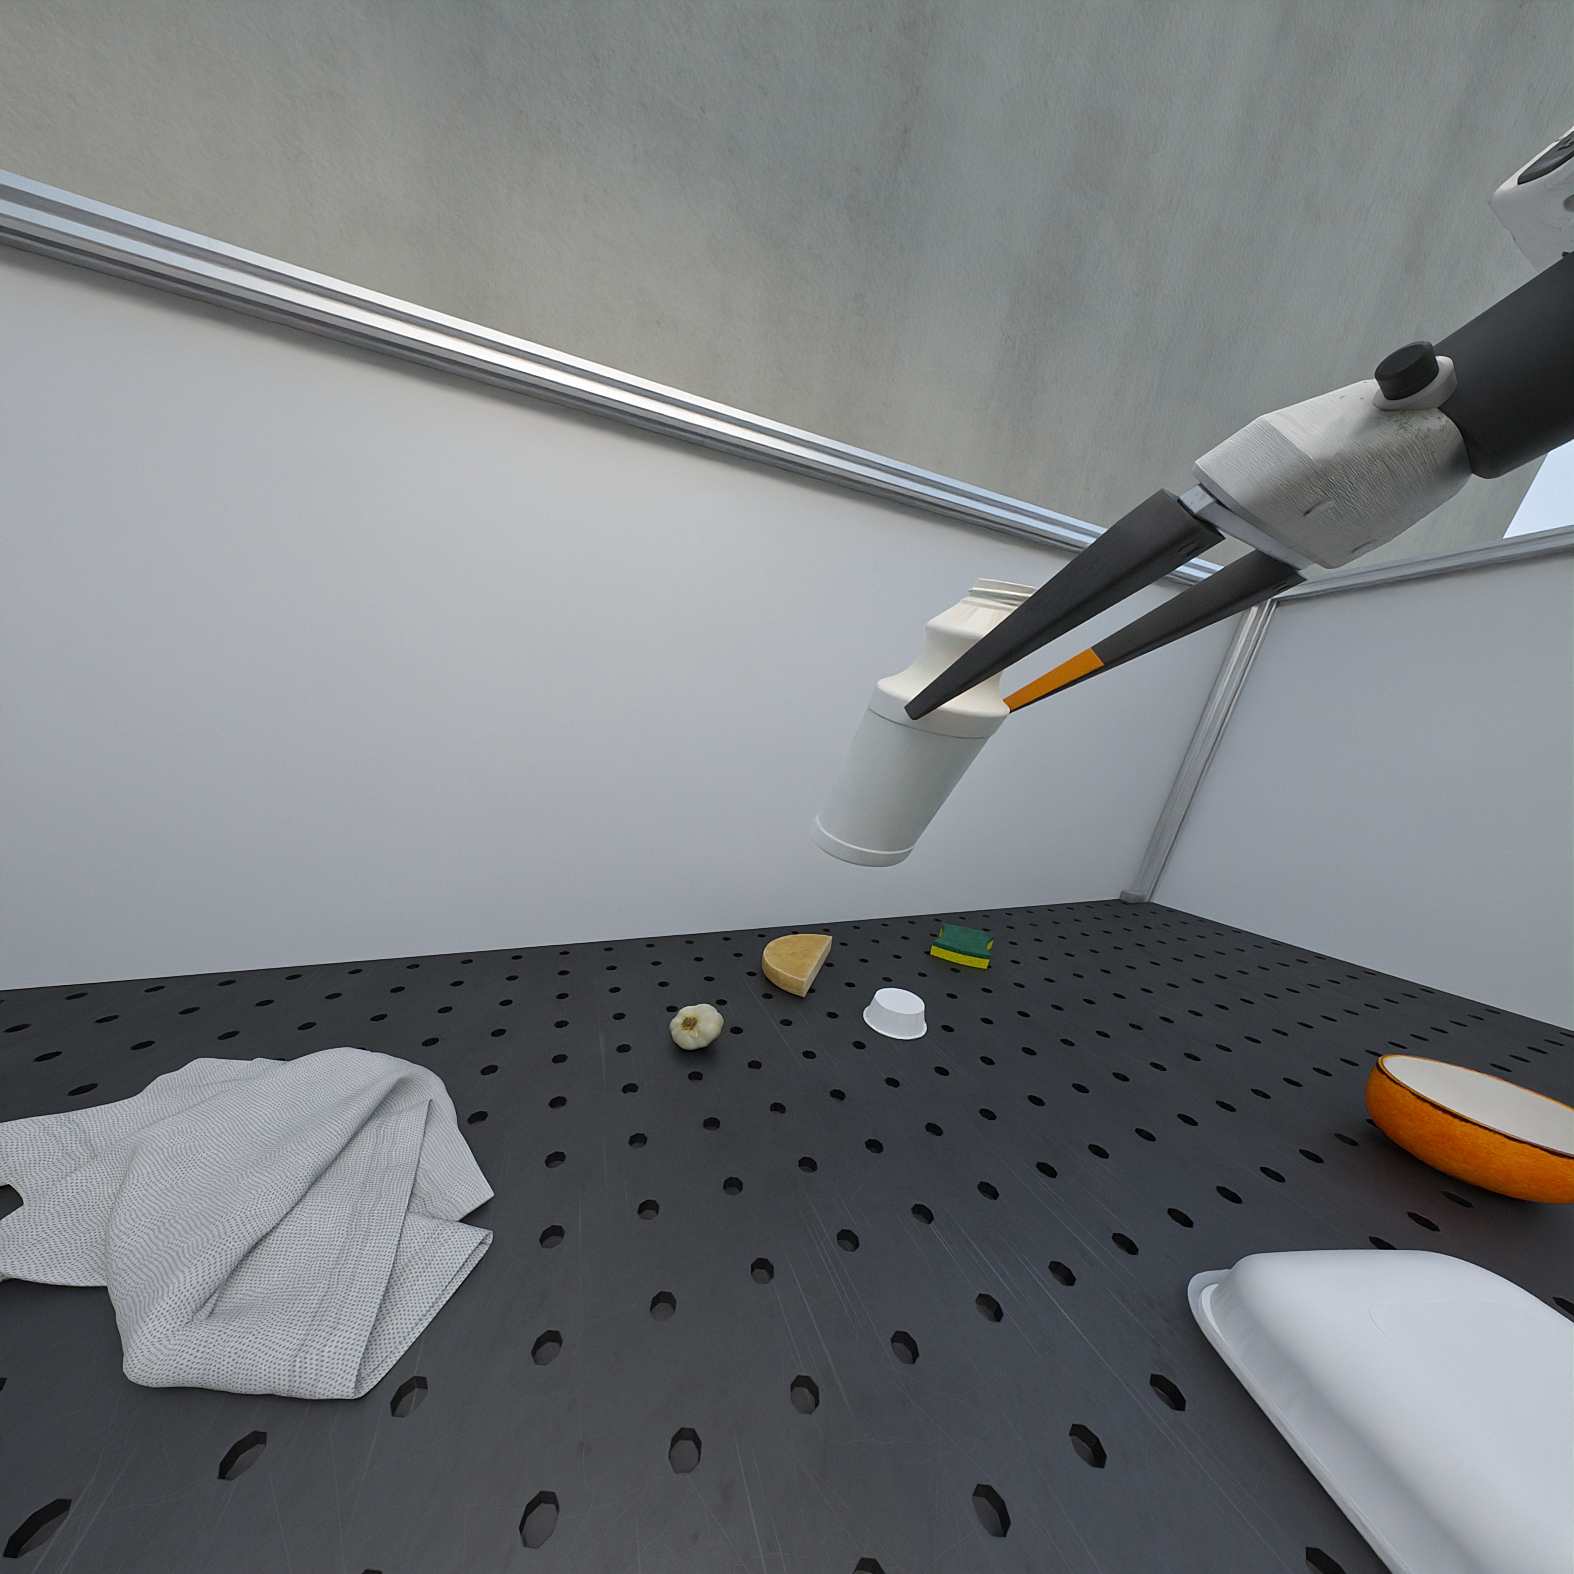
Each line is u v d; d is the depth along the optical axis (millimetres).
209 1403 186
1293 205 644
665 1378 202
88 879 424
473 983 494
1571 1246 290
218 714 416
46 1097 320
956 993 541
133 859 429
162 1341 191
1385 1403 178
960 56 480
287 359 362
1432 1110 328
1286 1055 466
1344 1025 530
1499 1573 147
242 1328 197
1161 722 829
